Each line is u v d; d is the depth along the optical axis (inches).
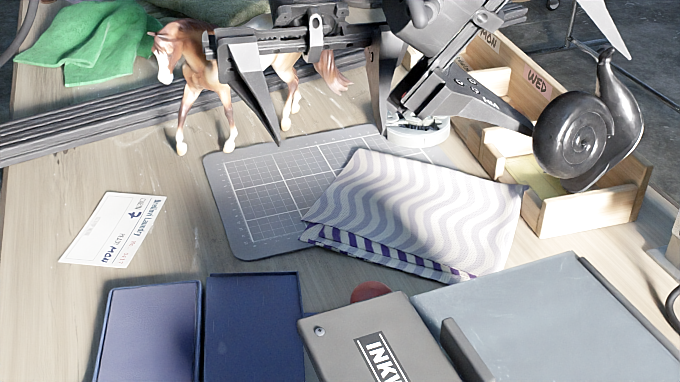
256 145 28.16
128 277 21.97
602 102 16.68
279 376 18.43
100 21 35.74
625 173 23.78
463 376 12.91
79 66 34.10
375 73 21.21
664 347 13.62
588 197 22.77
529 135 17.40
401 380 12.72
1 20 133.82
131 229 23.91
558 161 16.47
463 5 12.97
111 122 28.57
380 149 27.86
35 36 37.69
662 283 21.62
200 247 23.15
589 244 23.17
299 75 32.65
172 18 37.18
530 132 17.35
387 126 28.33
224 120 30.09
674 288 20.60
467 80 17.85
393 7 13.88
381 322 13.92
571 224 23.30
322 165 26.93
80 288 21.58
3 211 24.81
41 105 31.29
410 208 24.34
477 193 25.04
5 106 105.58
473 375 12.47
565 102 16.30
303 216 24.21
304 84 32.84
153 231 23.86
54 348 19.59
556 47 112.30
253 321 19.97
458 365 13.02
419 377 12.79
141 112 29.11
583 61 117.42
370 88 21.96
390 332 13.70
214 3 36.96
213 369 18.40
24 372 18.90
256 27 26.13
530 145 27.11
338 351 13.31
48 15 40.17
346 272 22.11
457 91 16.63
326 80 29.34
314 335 13.64
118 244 23.24
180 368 18.37
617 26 129.73
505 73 30.61
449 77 17.13
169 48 23.08
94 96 31.97
